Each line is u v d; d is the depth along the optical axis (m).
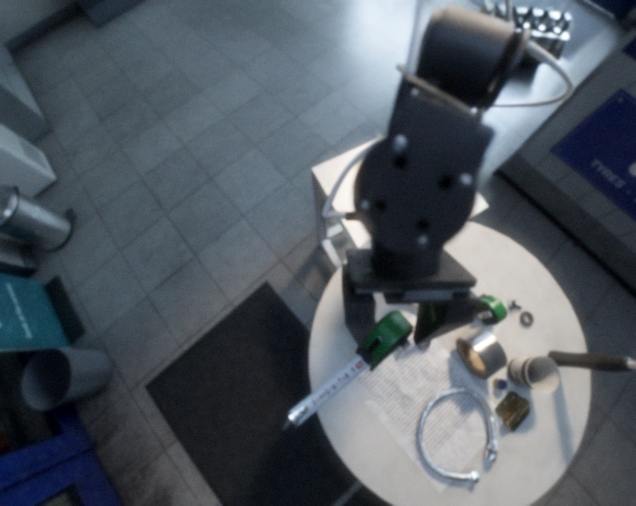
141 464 1.142
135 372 1.269
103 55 1.998
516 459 0.511
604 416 1.141
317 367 0.583
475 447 0.521
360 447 0.531
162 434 1.182
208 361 1.277
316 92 1.776
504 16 1.583
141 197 1.570
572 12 2.026
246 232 1.480
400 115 0.118
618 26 1.979
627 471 1.066
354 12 2.045
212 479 1.118
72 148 1.711
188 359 1.281
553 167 1.218
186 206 1.541
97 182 1.616
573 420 0.528
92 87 1.887
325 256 1.427
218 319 1.342
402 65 0.162
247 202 1.536
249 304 1.357
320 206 0.953
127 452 1.158
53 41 2.097
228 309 1.357
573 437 0.518
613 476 1.063
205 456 1.147
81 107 1.827
